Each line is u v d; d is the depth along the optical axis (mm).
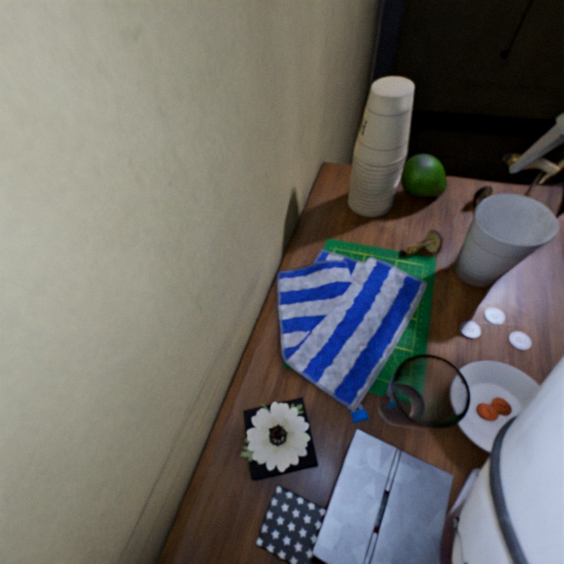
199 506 342
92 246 163
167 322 245
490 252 385
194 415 333
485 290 451
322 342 409
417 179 500
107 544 237
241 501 341
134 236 190
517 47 1669
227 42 236
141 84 169
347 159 993
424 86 1950
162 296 231
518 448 93
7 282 128
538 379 380
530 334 410
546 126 1921
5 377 136
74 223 151
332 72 557
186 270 254
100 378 190
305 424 339
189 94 208
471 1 1580
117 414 213
